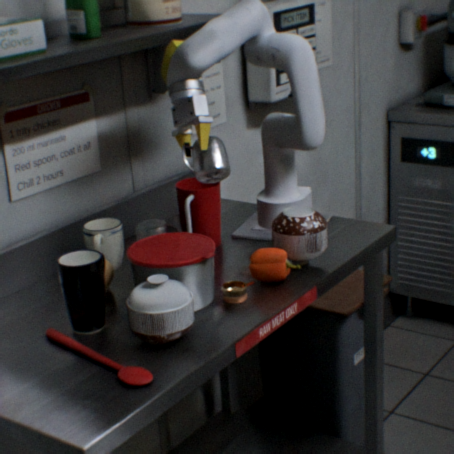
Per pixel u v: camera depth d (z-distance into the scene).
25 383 1.518
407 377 3.207
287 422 2.542
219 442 2.468
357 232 2.114
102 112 2.073
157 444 2.464
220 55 1.807
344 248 2.021
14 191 1.883
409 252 3.482
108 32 1.907
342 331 2.437
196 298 1.810
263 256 1.829
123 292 1.863
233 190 2.576
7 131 1.841
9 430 1.422
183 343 1.622
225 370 2.558
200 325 1.689
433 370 3.243
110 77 2.077
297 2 2.502
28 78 1.872
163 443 2.482
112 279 1.867
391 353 3.386
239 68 2.504
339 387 2.510
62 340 1.639
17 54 1.607
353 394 2.556
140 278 1.930
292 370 2.587
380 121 3.313
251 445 2.444
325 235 1.906
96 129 2.059
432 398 3.061
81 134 2.021
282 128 2.034
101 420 1.390
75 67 1.979
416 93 3.545
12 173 1.870
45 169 1.946
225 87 2.463
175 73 1.815
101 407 1.427
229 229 2.193
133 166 2.190
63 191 2.009
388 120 3.346
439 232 3.375
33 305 1.829
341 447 2.408
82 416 1.405
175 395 1.490
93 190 2.090
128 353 1.599
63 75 1.953
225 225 2.223
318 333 2.478
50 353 1.619
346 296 2.490
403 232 3.468
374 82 3.220
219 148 1.821
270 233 2.121
